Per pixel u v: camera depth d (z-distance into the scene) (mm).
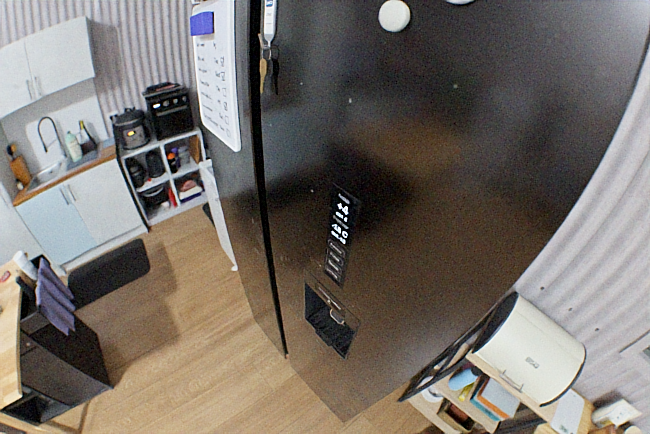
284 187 480
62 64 938
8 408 417
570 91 117
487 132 181
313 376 1060
